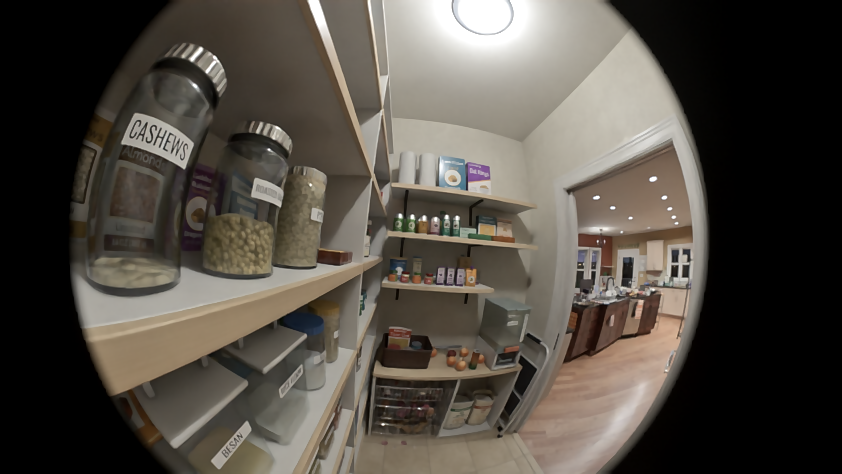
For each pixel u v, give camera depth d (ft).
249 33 0.251
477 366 3.205
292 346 0.689
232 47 0.276
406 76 3.059
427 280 3.548
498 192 4.343
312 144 1.256
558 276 2.884
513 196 4.309
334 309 1.498
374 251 4.332
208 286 0.317
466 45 1.932
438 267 3.594
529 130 3.751
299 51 0.434
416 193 3.904
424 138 4.565
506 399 2.777
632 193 3.237
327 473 0.639
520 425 2.288
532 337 3.192
